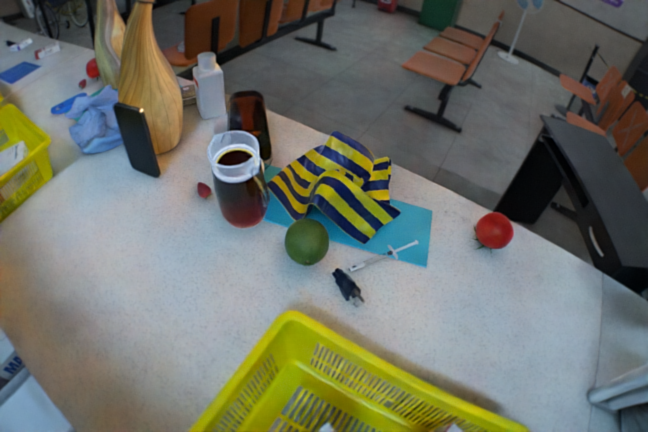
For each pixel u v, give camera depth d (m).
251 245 0.512
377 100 2.797
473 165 2.365
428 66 2.384
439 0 4.111
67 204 0.520
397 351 0.427
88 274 0.442
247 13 2.150
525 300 0.493
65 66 0.883
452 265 0.526
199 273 0.471
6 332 0.351
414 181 0.646
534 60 4.251
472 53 2.742
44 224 0.485
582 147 1.334
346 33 3.831
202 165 0.615
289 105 2.601
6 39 1.104
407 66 2.309
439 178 2.220
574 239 2.001
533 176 1.739
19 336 0.353
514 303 0.488
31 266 0.429
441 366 0.417
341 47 3.502
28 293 0.399
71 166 0.582
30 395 0.479
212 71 0.643
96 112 0.677
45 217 0.495
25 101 0.740
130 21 0.445
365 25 4.135
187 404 0.353
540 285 0.515
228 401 0.294
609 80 2.552
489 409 0.378
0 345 0.473
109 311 0.412
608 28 3.259
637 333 0.456
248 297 0.456
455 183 2.207
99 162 0.596
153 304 0.430
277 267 0.492
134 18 0.443
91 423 0.309
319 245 0.463
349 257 0.517
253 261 0.494
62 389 0.326
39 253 0.447
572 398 0.383
